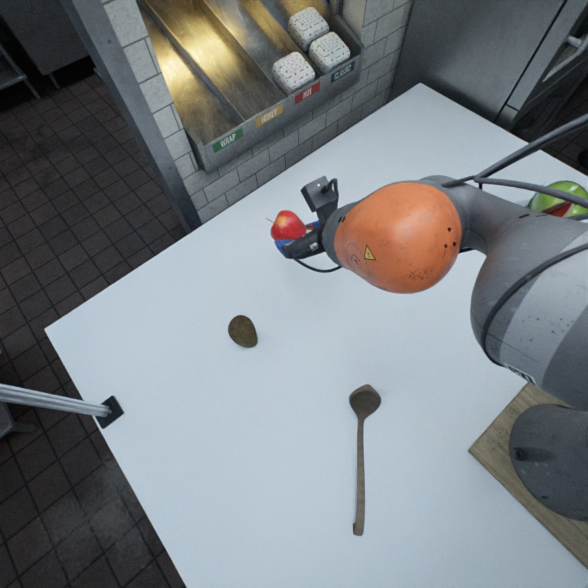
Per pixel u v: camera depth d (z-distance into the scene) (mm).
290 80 1093
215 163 1086
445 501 723
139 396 849
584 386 220
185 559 699
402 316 912
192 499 745
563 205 931
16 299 1919
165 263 1020
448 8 1138
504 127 1240
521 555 677
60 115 2624
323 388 838
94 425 1598
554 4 933
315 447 780
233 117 1104
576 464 603
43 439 1581
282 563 688
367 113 1522
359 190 1112
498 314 252
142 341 914
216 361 880
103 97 2700
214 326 923
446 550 686
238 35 1164
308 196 507
